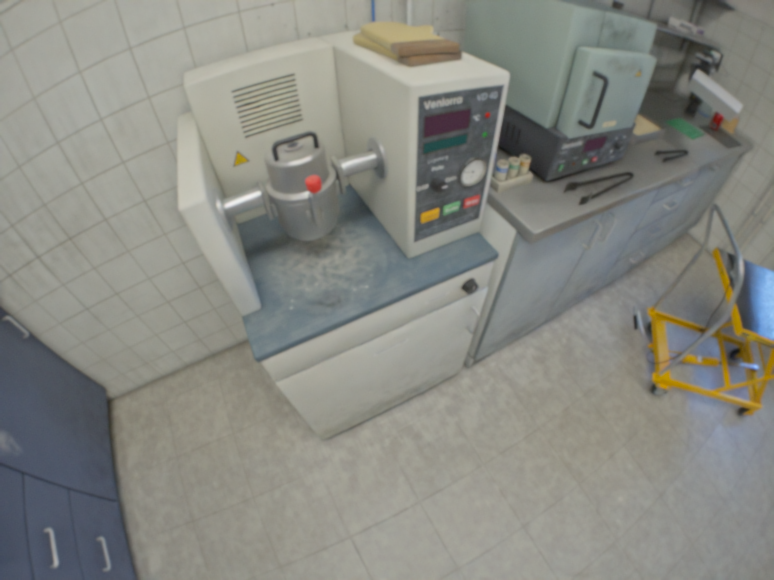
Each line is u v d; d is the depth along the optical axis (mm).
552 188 935
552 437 1356
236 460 1310
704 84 1138
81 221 832
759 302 982
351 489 1256
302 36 808
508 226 902
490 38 832
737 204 1684
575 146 863
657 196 1189
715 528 1013
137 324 1234
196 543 1092
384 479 1280
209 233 575
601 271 1484
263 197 675
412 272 850
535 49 724
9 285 779
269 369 773
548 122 816
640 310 1735
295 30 785
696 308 1735
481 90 585
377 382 1120
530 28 700
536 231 822
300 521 1177
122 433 1342
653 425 1347
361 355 931
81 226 842
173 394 1477
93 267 959
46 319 956
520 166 907
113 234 930
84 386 1193
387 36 606
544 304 1383
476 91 582
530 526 1147
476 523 1169
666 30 1029
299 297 809
